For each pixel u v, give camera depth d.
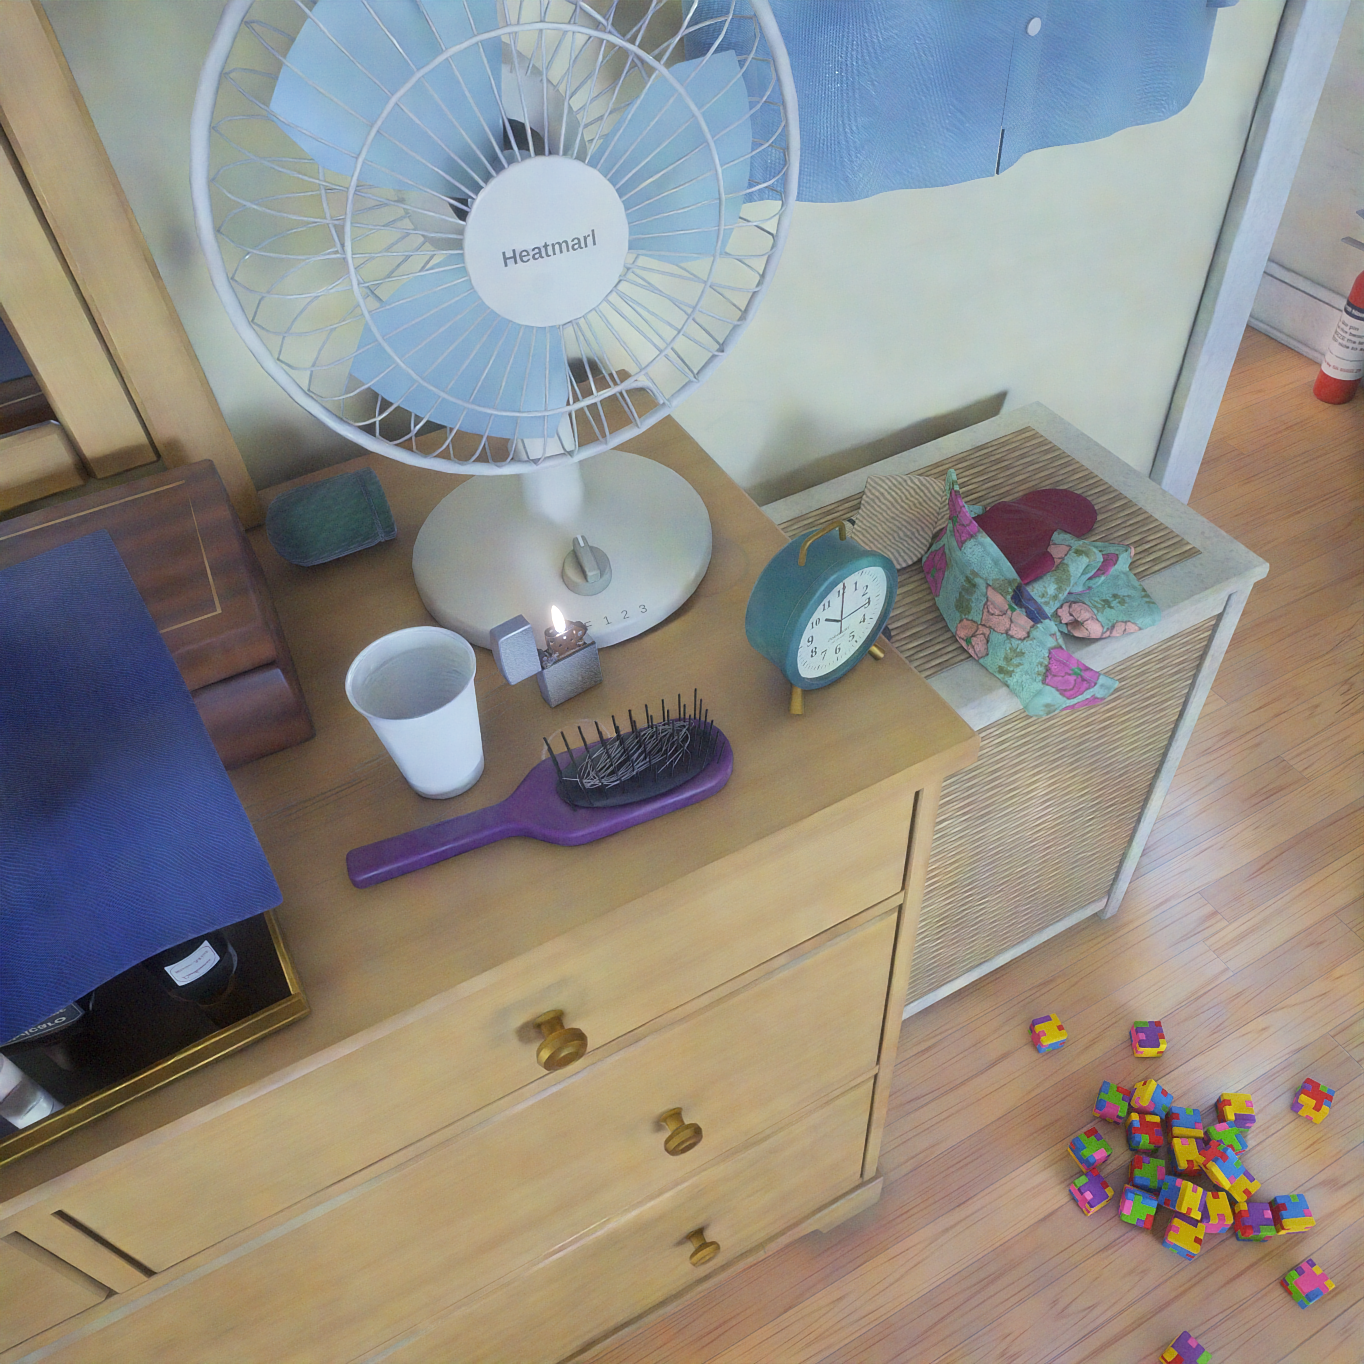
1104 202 1.137
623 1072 0.728
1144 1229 1.204
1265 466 2.101
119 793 0.511
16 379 0.692
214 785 0.536
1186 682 1.124
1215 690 1.726
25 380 0.695
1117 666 1.028
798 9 0.728
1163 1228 1.203
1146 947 1.435
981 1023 1.379
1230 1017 1.362
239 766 0.660
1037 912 1.347
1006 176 1.054
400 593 0.760
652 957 0.646
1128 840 1.337
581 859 0.600
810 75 0.757
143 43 0.671
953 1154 1.273
